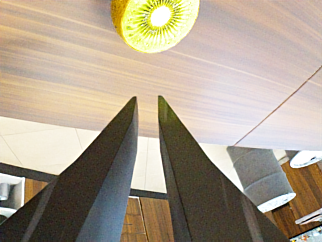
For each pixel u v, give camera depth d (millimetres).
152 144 2456
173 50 225
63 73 222
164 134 74
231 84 273
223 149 2840
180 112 292
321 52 264
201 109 296
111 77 235
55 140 2149
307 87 309
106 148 70
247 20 214
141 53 221
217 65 248
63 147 2244
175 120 80
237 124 338
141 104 270
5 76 213
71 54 210
